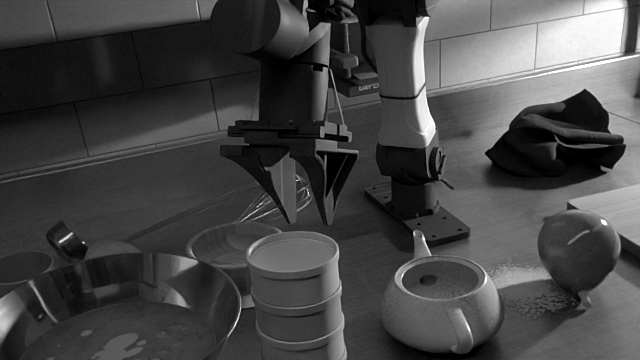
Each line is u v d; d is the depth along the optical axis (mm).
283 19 543
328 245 657
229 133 610
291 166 683
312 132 582
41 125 1071
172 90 1126
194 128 1169
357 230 1049
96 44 1051
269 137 590
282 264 631
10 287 825
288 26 552
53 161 1102
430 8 845
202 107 1158
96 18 1035
